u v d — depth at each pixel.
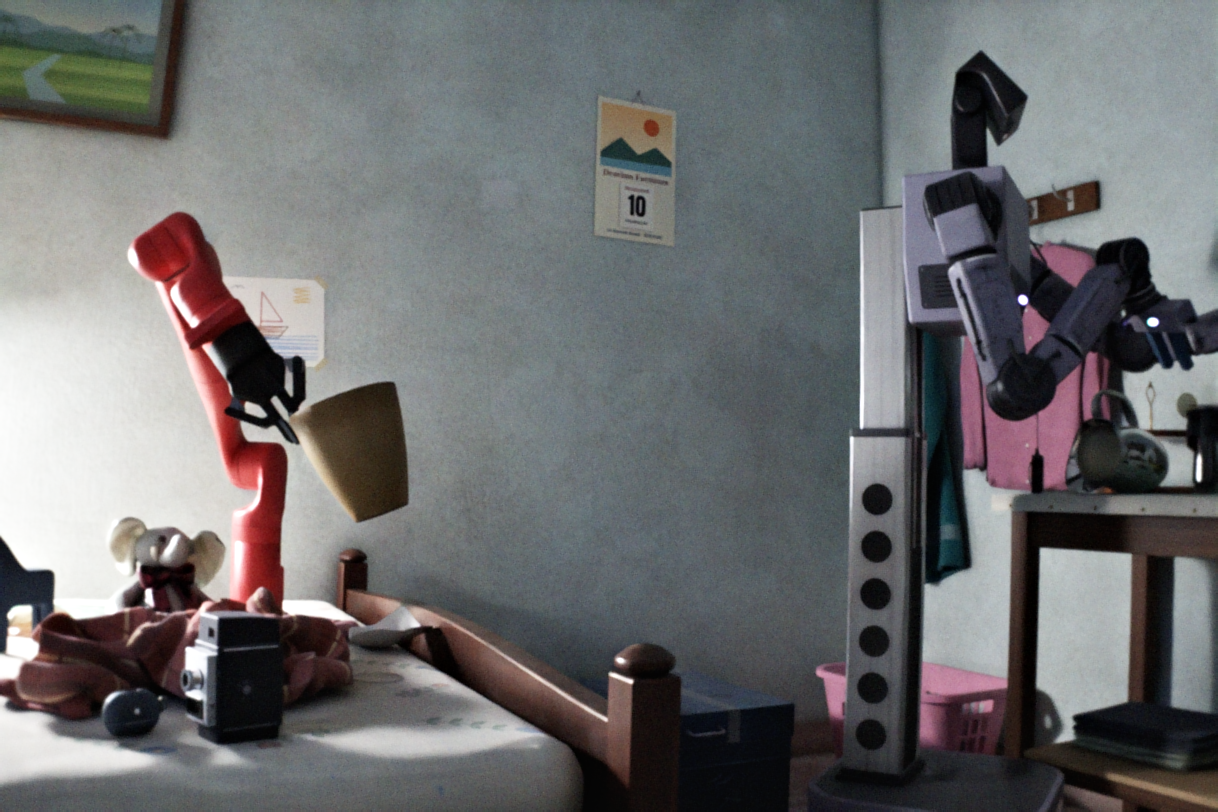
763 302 3.070
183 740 1.060
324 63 2.520
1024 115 2.782
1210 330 1.874
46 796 0.885
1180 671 2.246
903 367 1.926
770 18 3.159
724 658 2.933
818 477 3.121
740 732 2.238
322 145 2.507
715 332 2.987
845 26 3.298
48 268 2.202
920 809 1.695
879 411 1.942
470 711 1.283
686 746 2.175
